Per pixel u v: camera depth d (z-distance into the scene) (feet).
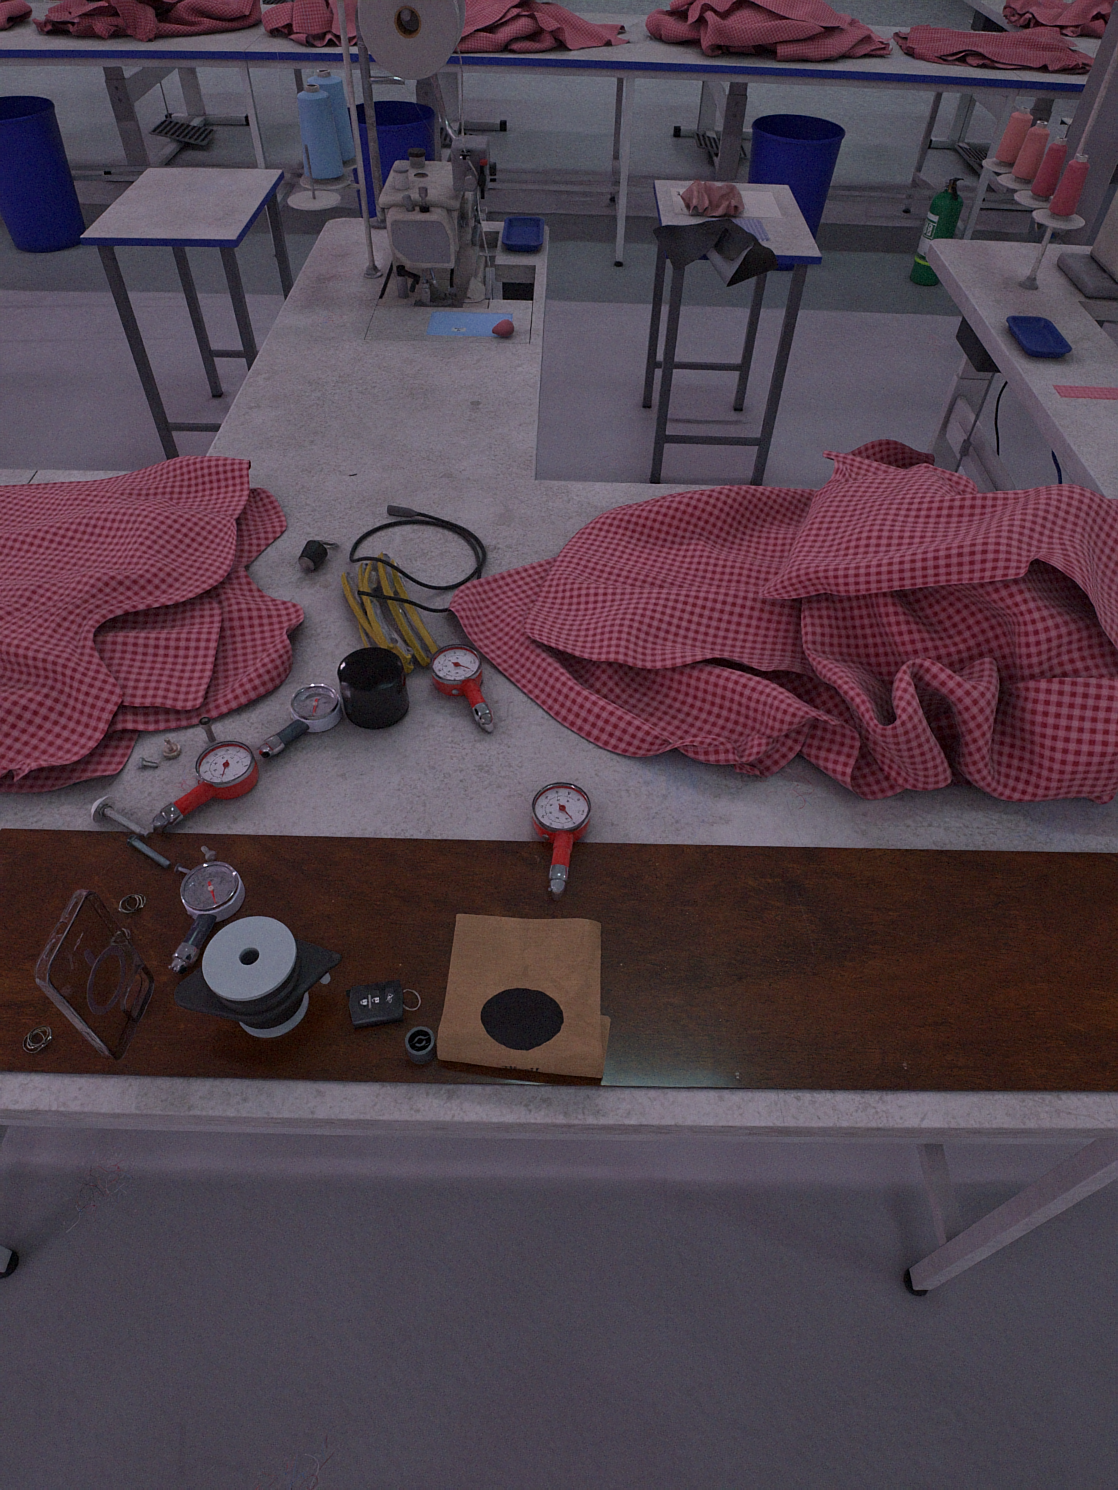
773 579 3.679
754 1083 2.569
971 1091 2.577
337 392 5.385
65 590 3.603
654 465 9.113
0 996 2.676
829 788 3.304
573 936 2.843
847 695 3.147
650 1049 2.628
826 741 3.292
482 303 6.257
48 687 3.332
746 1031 2.672
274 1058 2.580
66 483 4.453
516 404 5.341
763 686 3.324
